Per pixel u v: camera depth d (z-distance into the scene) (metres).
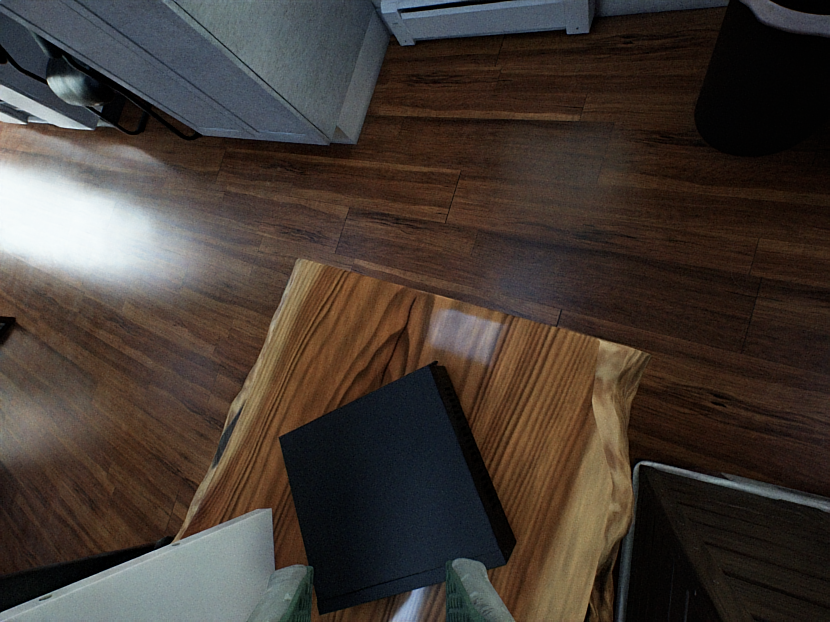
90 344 2.093
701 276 0.959
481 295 1.194
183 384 1.716
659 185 1.033
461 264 1.240
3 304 2.641
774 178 0.929
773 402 0.862
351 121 1.459
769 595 0.353
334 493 0.381
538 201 1.167
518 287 1.149
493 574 0.348
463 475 0.330
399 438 0.361
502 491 0.356
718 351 0.920
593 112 1.140
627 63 1.122
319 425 0.402
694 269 0.968
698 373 0.929
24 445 2.213
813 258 0.874
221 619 0.380
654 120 1.065
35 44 1.979
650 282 1.004
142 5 0.904
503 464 0.360
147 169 2.140
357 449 0.378
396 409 0.367
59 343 2.235
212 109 1.395
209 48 0.989
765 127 0.838
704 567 0.383
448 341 0.403
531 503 0.344
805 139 0.916
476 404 0.380
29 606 0.271
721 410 0.899
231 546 0.407
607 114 1.122
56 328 2.279
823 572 0.423
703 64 1.036
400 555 0.342
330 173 1.549
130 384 1.882
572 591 0.320
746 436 0.872
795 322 0.869
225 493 0.500
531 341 0.368
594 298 1.055
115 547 1.730
